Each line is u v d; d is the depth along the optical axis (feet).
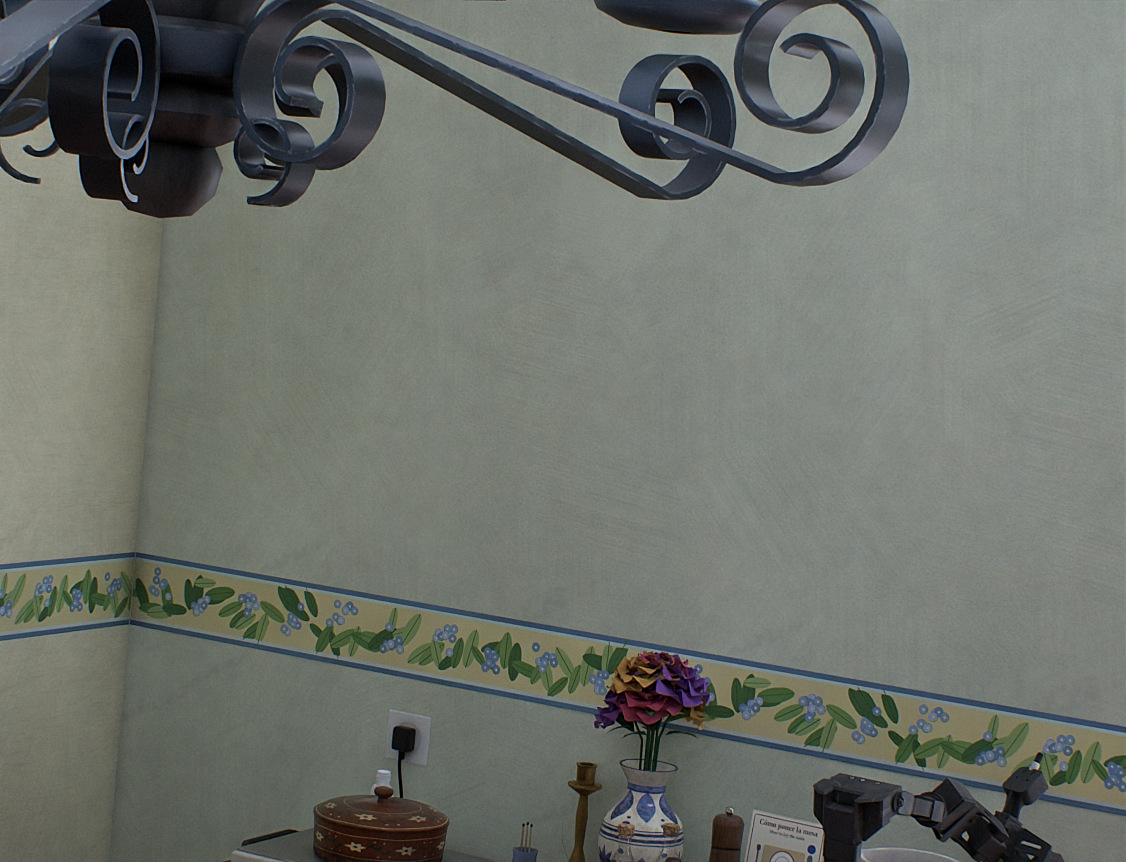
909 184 13.628
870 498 13.758
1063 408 13.264
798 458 13.945
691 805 14.273
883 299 13.706
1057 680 13.302
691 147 4.681
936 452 13.584
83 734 15.765
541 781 14.704
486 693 14.860
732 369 14.115
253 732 15.609
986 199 13.434
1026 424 13.356
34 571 15.196
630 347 14.399
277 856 13.927
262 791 15.586
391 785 15.165
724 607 14.161
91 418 15.482
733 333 14.109
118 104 5.077
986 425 13.455
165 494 15.879
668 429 14.299
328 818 13.895
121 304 15.598
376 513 15.181
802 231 13.912
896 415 13.683
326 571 15.348
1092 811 13.228
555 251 14.605
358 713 15.262
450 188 14.913
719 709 14.182
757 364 14.047
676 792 14.314
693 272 14.213
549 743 14.676
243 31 5.211
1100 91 13.146
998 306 13.414
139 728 16.000
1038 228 13.308
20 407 14.928
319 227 15.330
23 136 14.681
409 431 15.068
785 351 13.969
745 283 14.071
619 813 13.853
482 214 14.819
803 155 13.902
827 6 13.823
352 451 15.250
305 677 15.429
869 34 4.514
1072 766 13.269
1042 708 13.341
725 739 14.172
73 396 15.318
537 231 14.656
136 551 15.987
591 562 14.534
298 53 5.109
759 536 14.058
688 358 14.236
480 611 14.869
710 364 14.175
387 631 15.156
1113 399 13.142
